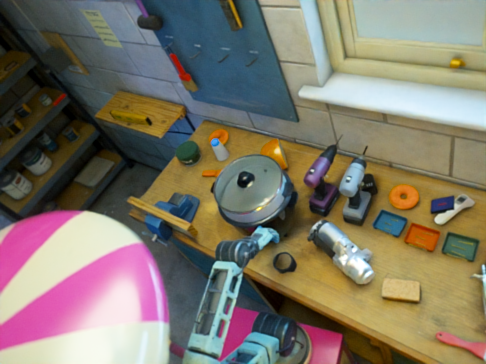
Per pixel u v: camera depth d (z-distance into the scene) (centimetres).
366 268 132.5
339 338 155.4
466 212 141.9
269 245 159.7
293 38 136.9
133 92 243.4
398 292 130.4
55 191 345.6
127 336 54.9
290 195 145.2
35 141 321.0
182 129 247.8
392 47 131.9
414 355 120.9
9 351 55.6
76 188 342.5
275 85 159.9
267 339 133.0
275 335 137.3
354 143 164.9
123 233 68.8
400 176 159.2
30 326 57.3
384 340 126.0
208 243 169.8
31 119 287.2
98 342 54.3
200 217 179.7
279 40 141.2
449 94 127.6
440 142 138.2
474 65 121.3
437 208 144.1
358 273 132.6
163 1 156.1
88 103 304.1
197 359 102.1
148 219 172.0
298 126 177.1
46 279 62.4
